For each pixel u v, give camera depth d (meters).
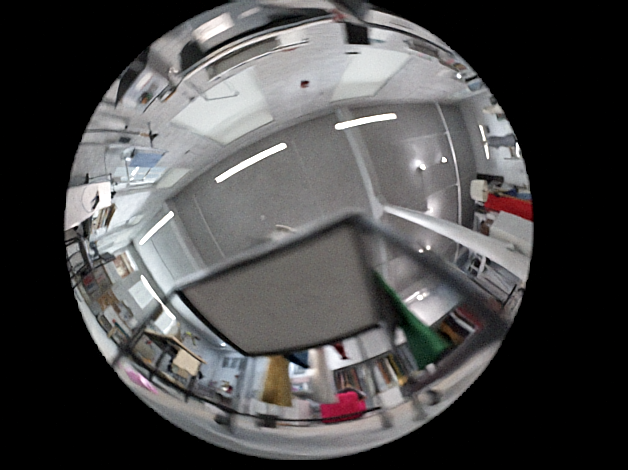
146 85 0.248
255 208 3.974
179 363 0.931
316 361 0.822
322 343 0.779
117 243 2.907
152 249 4.369
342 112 2.915
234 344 0.813
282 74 1.266
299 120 3.134
